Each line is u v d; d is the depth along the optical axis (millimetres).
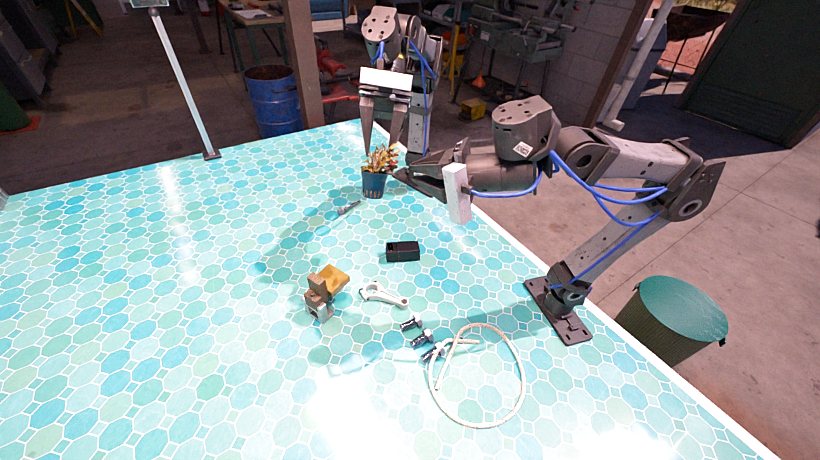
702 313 1309
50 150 2558
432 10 3980
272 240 947
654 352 1359
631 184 2572
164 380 653
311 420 613
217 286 823
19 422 590
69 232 935
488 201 2331
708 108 3533
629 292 1791
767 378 1471
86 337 711
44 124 2852
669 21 3759
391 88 570
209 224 984
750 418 1343
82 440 574
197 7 6553
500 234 1013
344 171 1223
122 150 2604
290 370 679
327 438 593
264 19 2583
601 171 481
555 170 485
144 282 822
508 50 2857
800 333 1649
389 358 707
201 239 938
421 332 755
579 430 621
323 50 2171
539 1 3164
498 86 3269
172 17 5859
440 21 3894
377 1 5284
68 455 558
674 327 1255
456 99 3674
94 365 669
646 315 1329
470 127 3177
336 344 725
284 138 1384
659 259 1985
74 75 3690
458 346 734
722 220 2291
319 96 1451
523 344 744
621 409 652
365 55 4720
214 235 952
